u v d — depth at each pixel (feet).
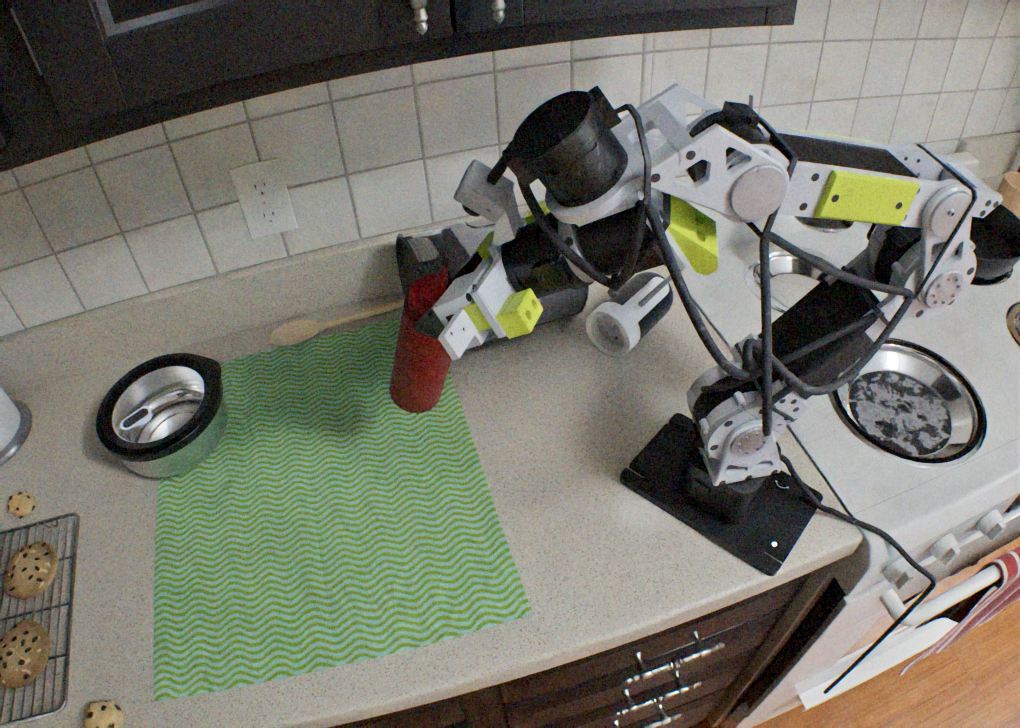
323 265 3.140
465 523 2.409
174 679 1.975
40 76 1.385
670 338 3.058
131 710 1.889
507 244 1.625
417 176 3.035
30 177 2.396
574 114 1.277
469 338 1.558
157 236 2.805
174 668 2.004
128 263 2.840
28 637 1.976
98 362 3.074
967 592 2.531
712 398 2.026
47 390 3.013
